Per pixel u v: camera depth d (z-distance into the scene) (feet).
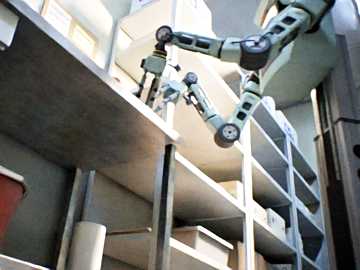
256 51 3.920
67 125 4.624
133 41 7.431
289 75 4.645
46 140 5.067
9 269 2.581
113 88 3.825
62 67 3.630
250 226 7.107
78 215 5.815
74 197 5.558
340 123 4.208
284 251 9.080
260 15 5.492
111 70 7.095
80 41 6.660
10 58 3.618
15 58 3.608
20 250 4.890
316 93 4.810
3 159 4.979
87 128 4.621
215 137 5.409
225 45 4.071
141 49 6.976
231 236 8.587
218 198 6.652
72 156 5.406
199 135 7.312
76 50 3.498
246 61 4.046
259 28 11.275
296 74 4.612
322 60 4.430
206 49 4.176
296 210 10.051
